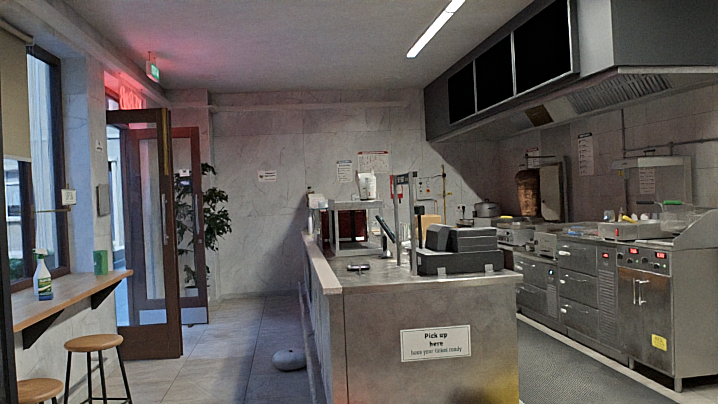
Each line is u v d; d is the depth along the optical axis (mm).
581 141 5986
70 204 4117
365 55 6098
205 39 5185
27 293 3428
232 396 3973
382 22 4931
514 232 6215
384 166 8163
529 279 5732
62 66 4396
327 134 8066
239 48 5562
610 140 5444
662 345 3662
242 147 7927
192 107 7363
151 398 3988
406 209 8208
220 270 7903
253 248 7954
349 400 2773
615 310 4201
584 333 4674
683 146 4420
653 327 3752
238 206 7926
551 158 6556
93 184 4475
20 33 3562
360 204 4100
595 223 5573
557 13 4003
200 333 5917
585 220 5988
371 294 2782
